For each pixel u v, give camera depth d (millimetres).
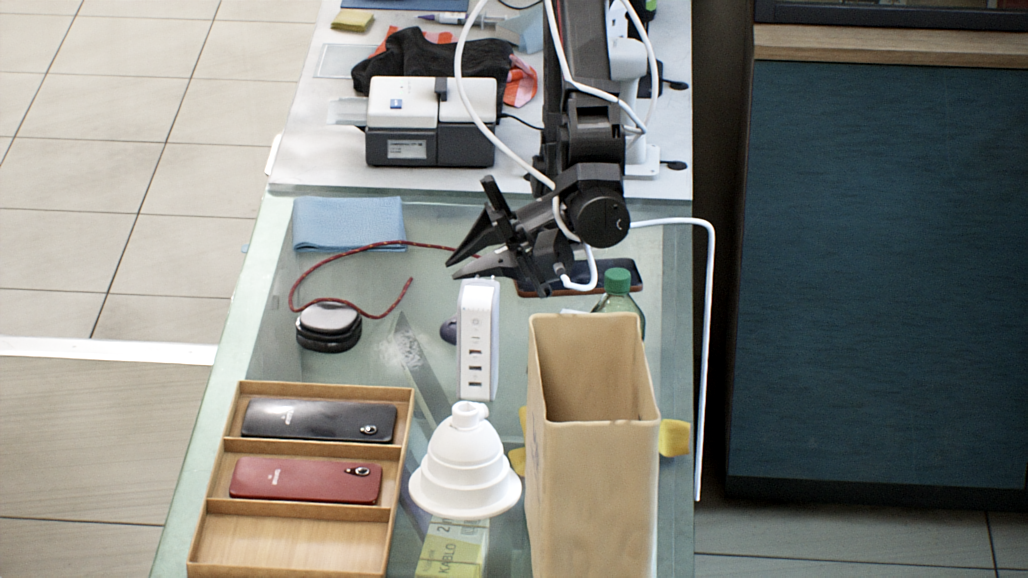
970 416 4354
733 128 4542
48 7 6447
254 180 5621
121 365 4957
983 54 4053
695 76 4504
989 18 4105
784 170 4184
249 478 2845
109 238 5398
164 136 5811
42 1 6480
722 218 4623
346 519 2790
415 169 3517
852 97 4114
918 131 4129
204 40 6266
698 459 3545
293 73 6095
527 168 3062
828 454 4415
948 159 4146
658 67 3780
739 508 4521
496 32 3874
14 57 6189
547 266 3013
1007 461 4386
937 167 4154
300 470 2858
